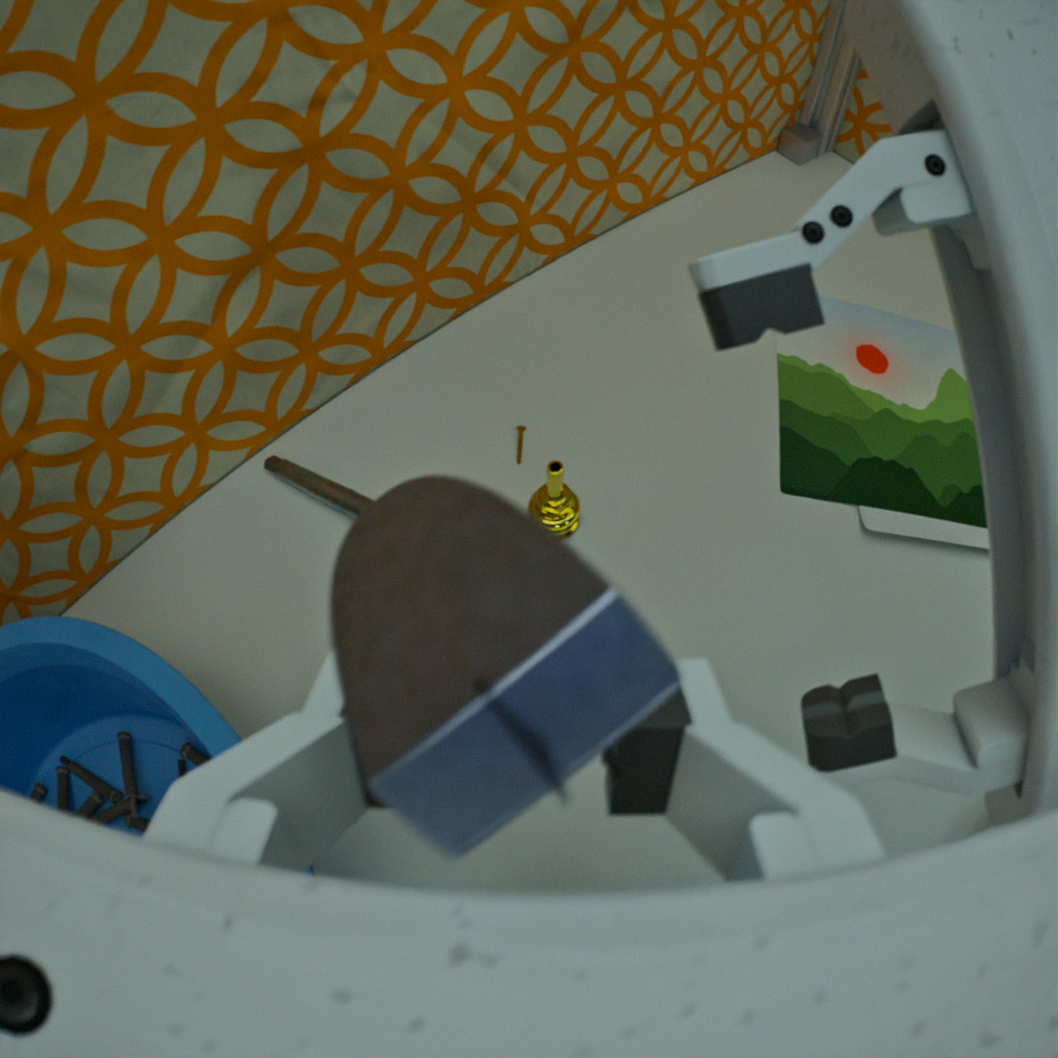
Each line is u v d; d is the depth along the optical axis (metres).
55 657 0.287
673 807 0.080
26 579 0.347
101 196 0.229
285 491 0.443
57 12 0.138
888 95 0.083
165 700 0.268
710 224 0.568
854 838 0.055
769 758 0.068
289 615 0.403
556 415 0.470
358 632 0.056
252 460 0.455
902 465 0.452
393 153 0.343
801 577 0.415
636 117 0.457
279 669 0.387
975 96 0.060
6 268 0.211
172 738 0.361
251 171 0.285
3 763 0.306
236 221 0.303
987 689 0.111
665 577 0.416
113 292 0.274
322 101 0.281
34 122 0.171
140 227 0.260
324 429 0.466
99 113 0.195
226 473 0.447
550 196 0.472
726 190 0.595
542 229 0.498
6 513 0.302
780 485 0.445
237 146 0.267
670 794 0.080
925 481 0.446
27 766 0.328
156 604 0.404
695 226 0.566
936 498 0.439
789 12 0.446
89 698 0.334
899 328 0.516
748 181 0.605
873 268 0.551
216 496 0.442
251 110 0.256
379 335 0.464
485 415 0.470
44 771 0.340
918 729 0.111
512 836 0.345
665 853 0.340
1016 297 0.070
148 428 0.360
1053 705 0.084
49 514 0.334
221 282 0.327
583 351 0.496
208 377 0.371
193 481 0.426
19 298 0.228
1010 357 0.090
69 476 0.330
